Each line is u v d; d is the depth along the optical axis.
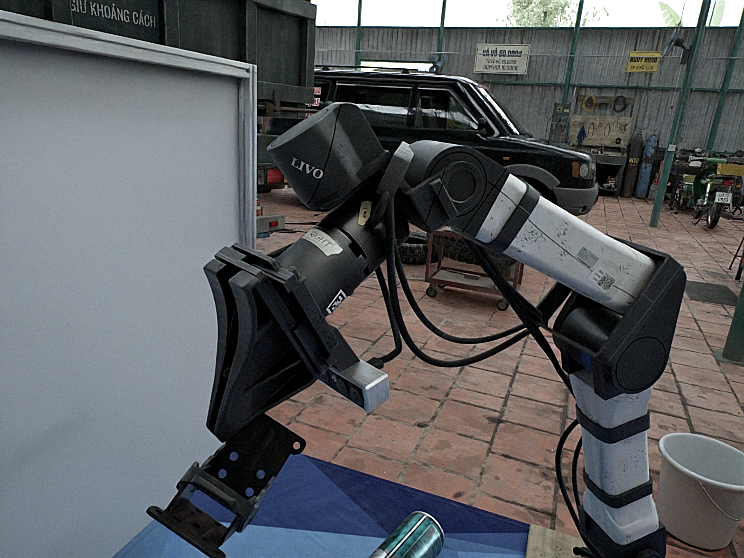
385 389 0.423
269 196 8.319
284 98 3.320
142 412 0.714
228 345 0.373
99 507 0.672
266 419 0.387
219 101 0.754
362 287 4.210
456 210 0.391
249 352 0.352
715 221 7.717
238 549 0.735
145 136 0.638
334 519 0.800
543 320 0.570
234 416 0.373
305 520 0.794
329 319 3.502
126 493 0.713
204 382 0.834
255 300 0.353
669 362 3.226
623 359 0.483
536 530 0.790
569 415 2.537
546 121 12.182
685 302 4.434
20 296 0.525
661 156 11.444
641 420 0.539
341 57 13.634
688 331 3.765
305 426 2.290
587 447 0.577
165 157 0.674
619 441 0.544
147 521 0.764
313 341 0.377
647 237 7.158
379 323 3.495
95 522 0.670
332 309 0.389
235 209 0.833
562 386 2.816
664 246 6.641
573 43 11.442
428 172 0.388
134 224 0.645
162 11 2.571
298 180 0.378
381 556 0.661
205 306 0.803
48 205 0.536
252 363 0.369
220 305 0.371
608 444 0.544
